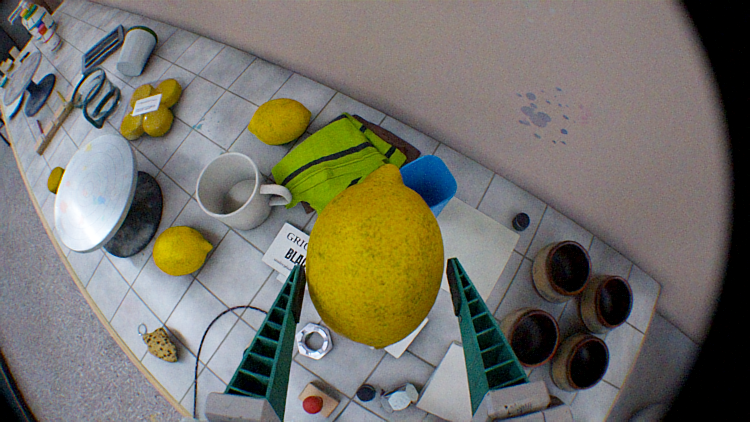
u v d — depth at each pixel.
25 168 0.719
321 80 0.628
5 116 0.873
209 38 0.744
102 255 0.573
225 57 0.704
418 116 0.541
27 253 1.694
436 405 0.405
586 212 0.440
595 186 0.384
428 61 0.417
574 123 0.333
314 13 0.462
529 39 0.287
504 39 0.310
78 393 1.309
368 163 0.528
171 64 0.730
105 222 0.453
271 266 0.503
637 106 0.245
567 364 0.348
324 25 0.476
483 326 0.150
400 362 0.448
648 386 0.411
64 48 0.918
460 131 0.503
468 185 0.528
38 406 1.275
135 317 0.520
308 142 0.553
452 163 0.544
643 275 0.420
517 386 0.105
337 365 0.458
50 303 1.532
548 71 0.303
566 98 0.314
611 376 0.374
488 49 0.337
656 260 0.380
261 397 0.118
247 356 0.137
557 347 0.358
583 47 0.247
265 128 0.544
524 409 0.096
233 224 0.510
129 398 1.290
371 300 0.165
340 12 0.430
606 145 0.318
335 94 0.622
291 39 0.560
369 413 0.426
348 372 0.453
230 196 0.569
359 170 0.534
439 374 0.422
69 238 0.454
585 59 0.256
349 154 0.541
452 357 0.428
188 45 0.745
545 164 0.429
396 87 0.510
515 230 0.491
